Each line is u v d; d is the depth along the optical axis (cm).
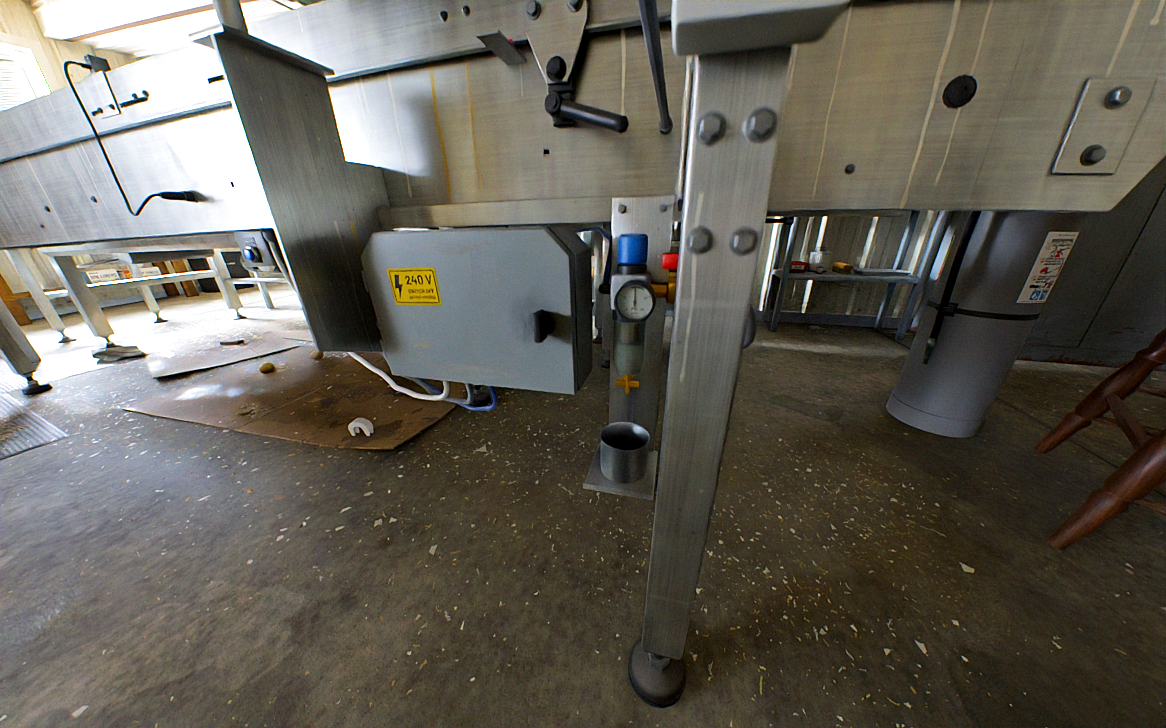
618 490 43.4
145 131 56.5
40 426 98.5
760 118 15.5
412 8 37.9
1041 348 129.6
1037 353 130.7
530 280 36.5
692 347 21.5
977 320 75.5
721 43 14.3
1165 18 24.3
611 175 40.8
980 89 29.4
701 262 19.4
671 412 23.8
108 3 217.5
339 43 41.5
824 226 167.6
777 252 174.6
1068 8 25.8
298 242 38.3
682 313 20.8
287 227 37.0
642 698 38.8
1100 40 26.0
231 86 30.7
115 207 66.3
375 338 49.9
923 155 32.5
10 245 83.3
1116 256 112.4
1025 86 28.5
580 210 40.6
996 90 29.1
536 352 40.0
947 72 29.6
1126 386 64.0
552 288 36.2
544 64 36.0
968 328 77.0
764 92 15.6
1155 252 108.8
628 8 33.0
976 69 29.0
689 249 19.1
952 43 28.7
